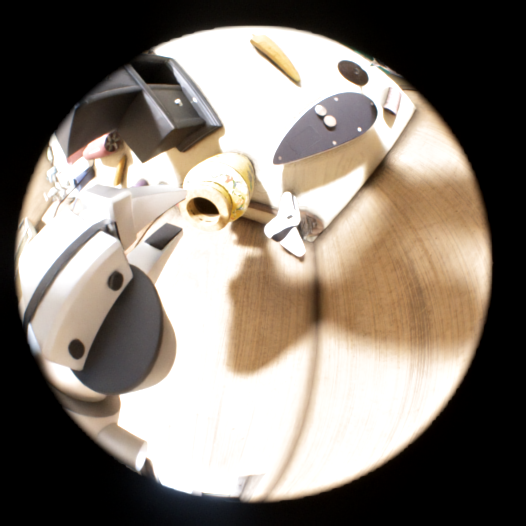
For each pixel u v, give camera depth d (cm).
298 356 22.3
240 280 27.2
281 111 12.7
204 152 21.0
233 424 12.5
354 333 16.7
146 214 5.2
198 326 20.7
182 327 19.8
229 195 15.3
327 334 22.7
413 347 6.1
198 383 15.7
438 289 5.1
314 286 31.7
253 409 15.1
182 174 25.6
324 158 18.6
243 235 33.1
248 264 29.5
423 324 6.0
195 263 26.1
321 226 31.2
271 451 8.8
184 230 29.1
